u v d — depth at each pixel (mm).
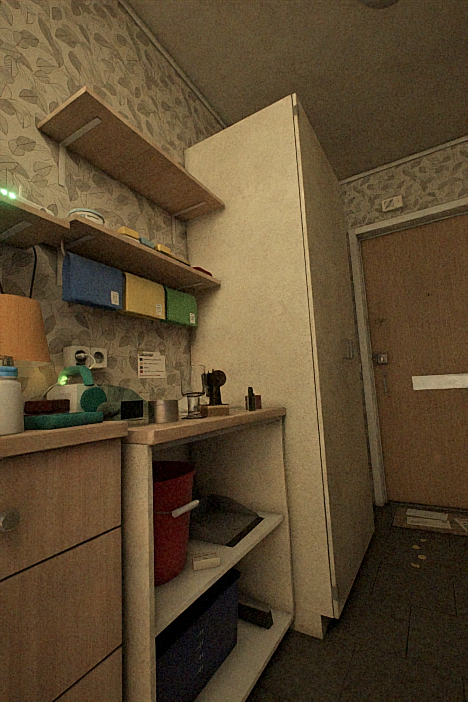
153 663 631
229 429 949
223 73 1764
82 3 1229
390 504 2400
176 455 1388
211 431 844
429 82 1879
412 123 2170
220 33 1566
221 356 1464
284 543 1209
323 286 1436
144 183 1310
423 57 1732
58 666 532
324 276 1470
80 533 587
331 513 1185
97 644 592
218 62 1704
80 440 585
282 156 1392
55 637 533
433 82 1880
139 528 666
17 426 534
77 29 1197
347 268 1956
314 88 1880
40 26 1071
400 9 1504
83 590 580
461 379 2285
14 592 490
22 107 991
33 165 1000
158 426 743
